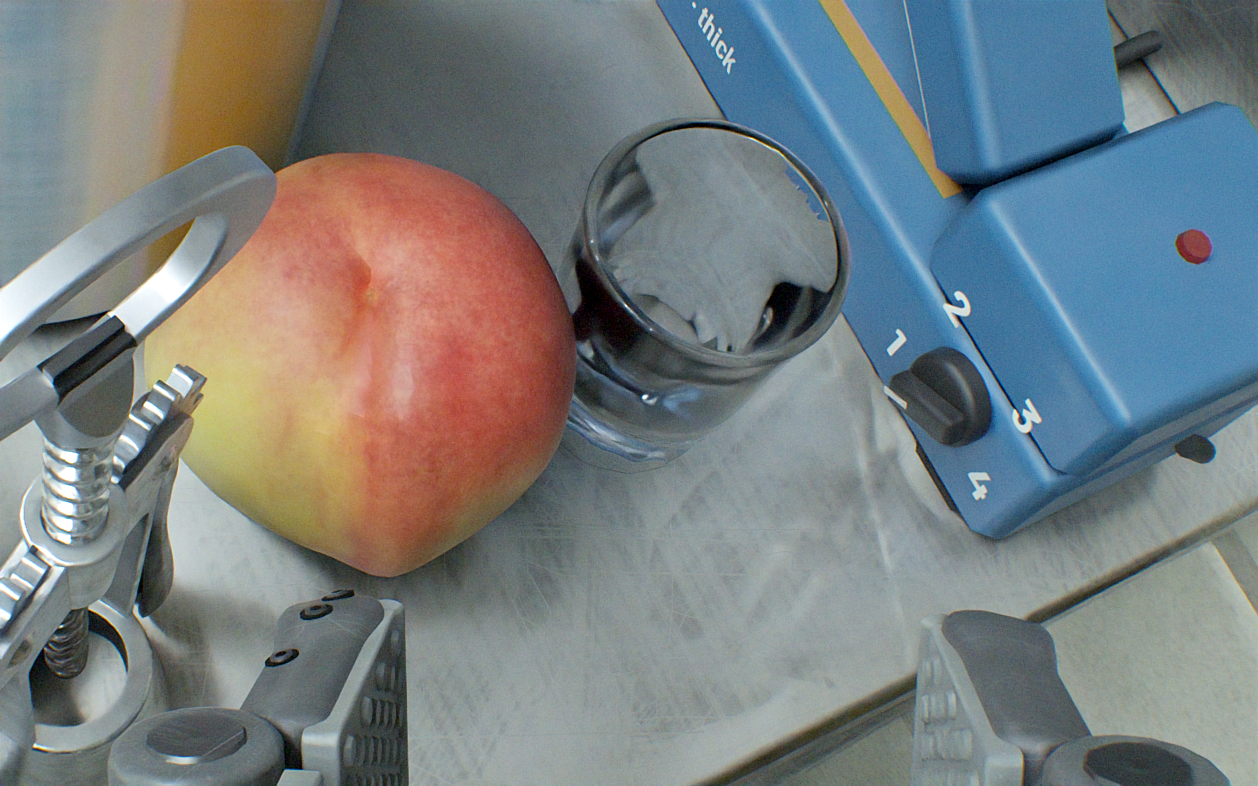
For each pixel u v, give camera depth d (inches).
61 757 12.77
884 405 16.80
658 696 15.05
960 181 15.13
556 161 17.12
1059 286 14.13
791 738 15.23
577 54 17.72
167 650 14.27
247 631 14.48
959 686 6.77
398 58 17.21
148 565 12.90
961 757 6.49
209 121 13.19
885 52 16.41
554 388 13.32
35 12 11.05
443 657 14.77
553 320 13.36
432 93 17.13
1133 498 17.00
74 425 8.54
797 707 15.30
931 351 15.31
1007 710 6.49
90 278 7.46
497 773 14.46
